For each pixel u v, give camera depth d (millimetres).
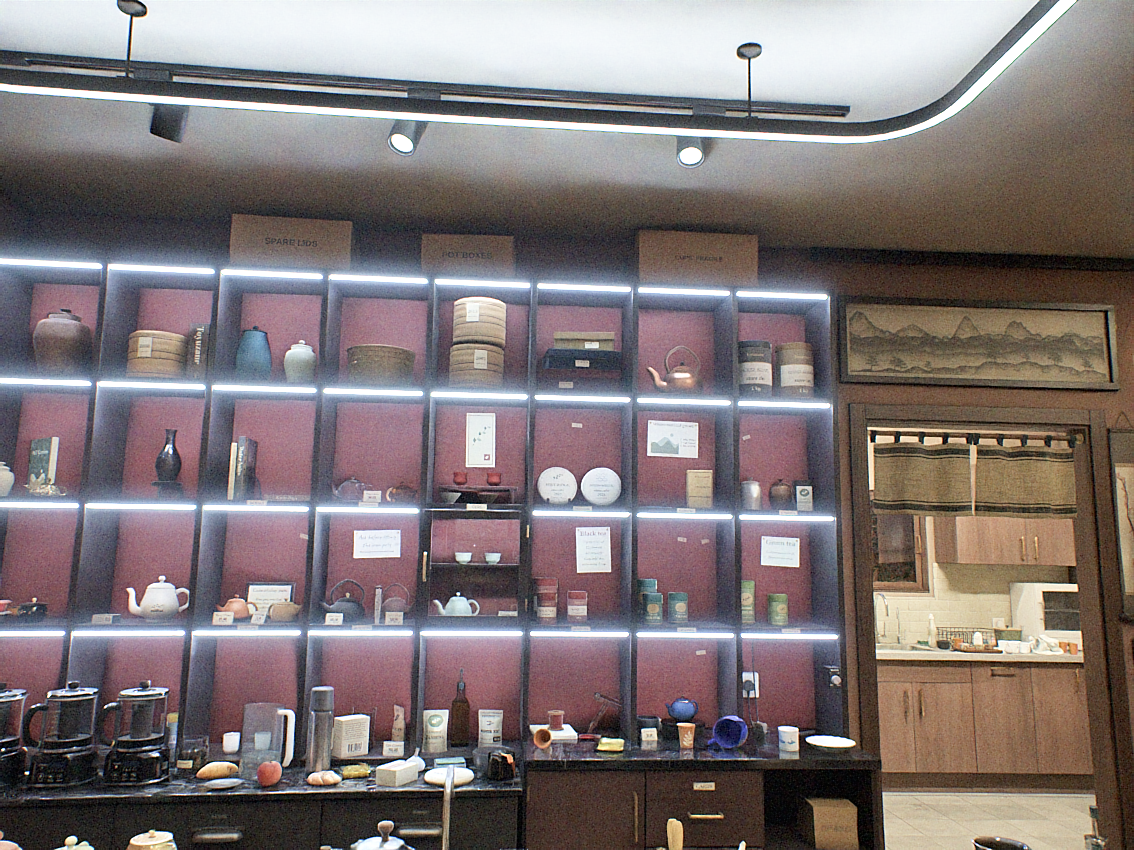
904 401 3584
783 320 3571
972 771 5695
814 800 2942
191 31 2202
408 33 2185
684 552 3398
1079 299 3714
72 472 3246
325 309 3138
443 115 2116
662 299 3397
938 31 2154
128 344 3270
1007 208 3214
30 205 3336
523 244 3541
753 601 3295
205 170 2991
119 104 2568
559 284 3229
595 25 2138
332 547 3286
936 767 5679
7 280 3158
